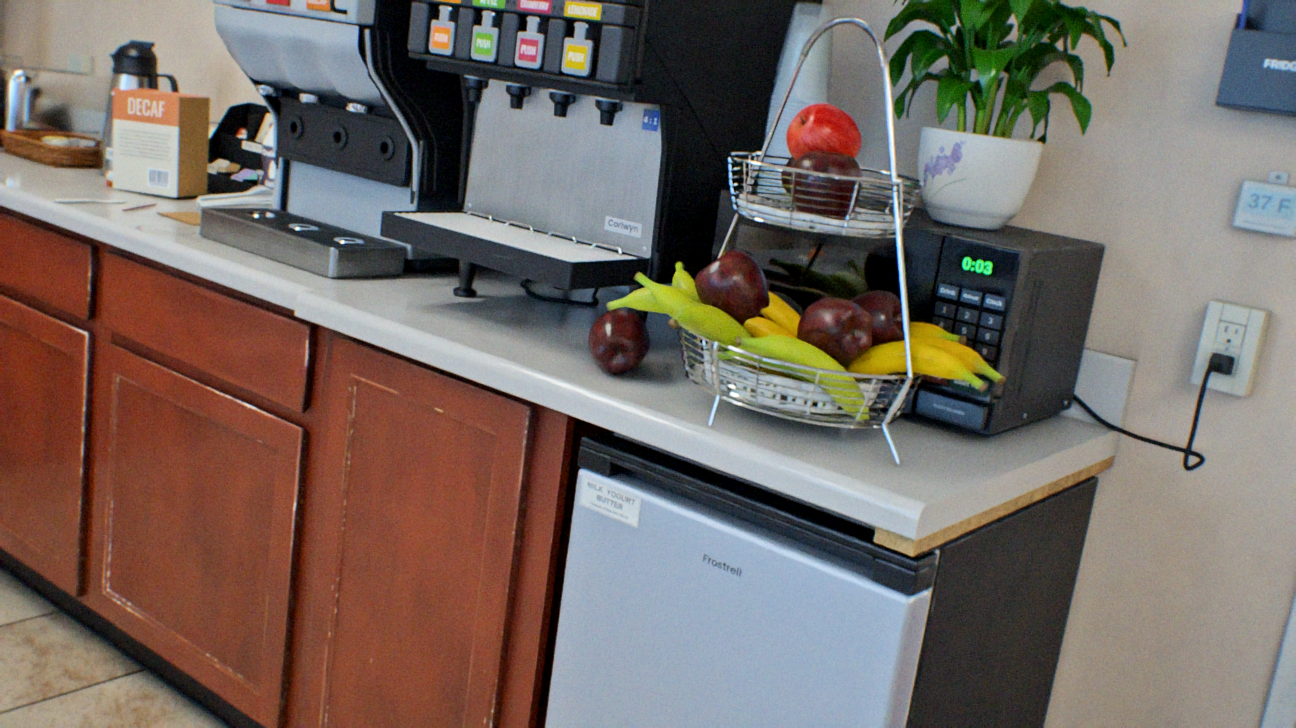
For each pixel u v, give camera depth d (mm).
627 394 1685
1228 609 1815
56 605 2860
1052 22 1686
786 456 1509
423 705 2015
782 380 1551
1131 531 1889
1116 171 1856
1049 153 1914
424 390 1937
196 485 2352
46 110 3232
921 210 1974
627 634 1708
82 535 2630
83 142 3107
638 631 1696
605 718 1746
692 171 1924
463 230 1961
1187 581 1846
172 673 2600
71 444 2604
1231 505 1800
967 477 1523
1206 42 1766
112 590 2570
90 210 2495
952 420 1690
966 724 1681
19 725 2397
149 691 2575
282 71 2251
